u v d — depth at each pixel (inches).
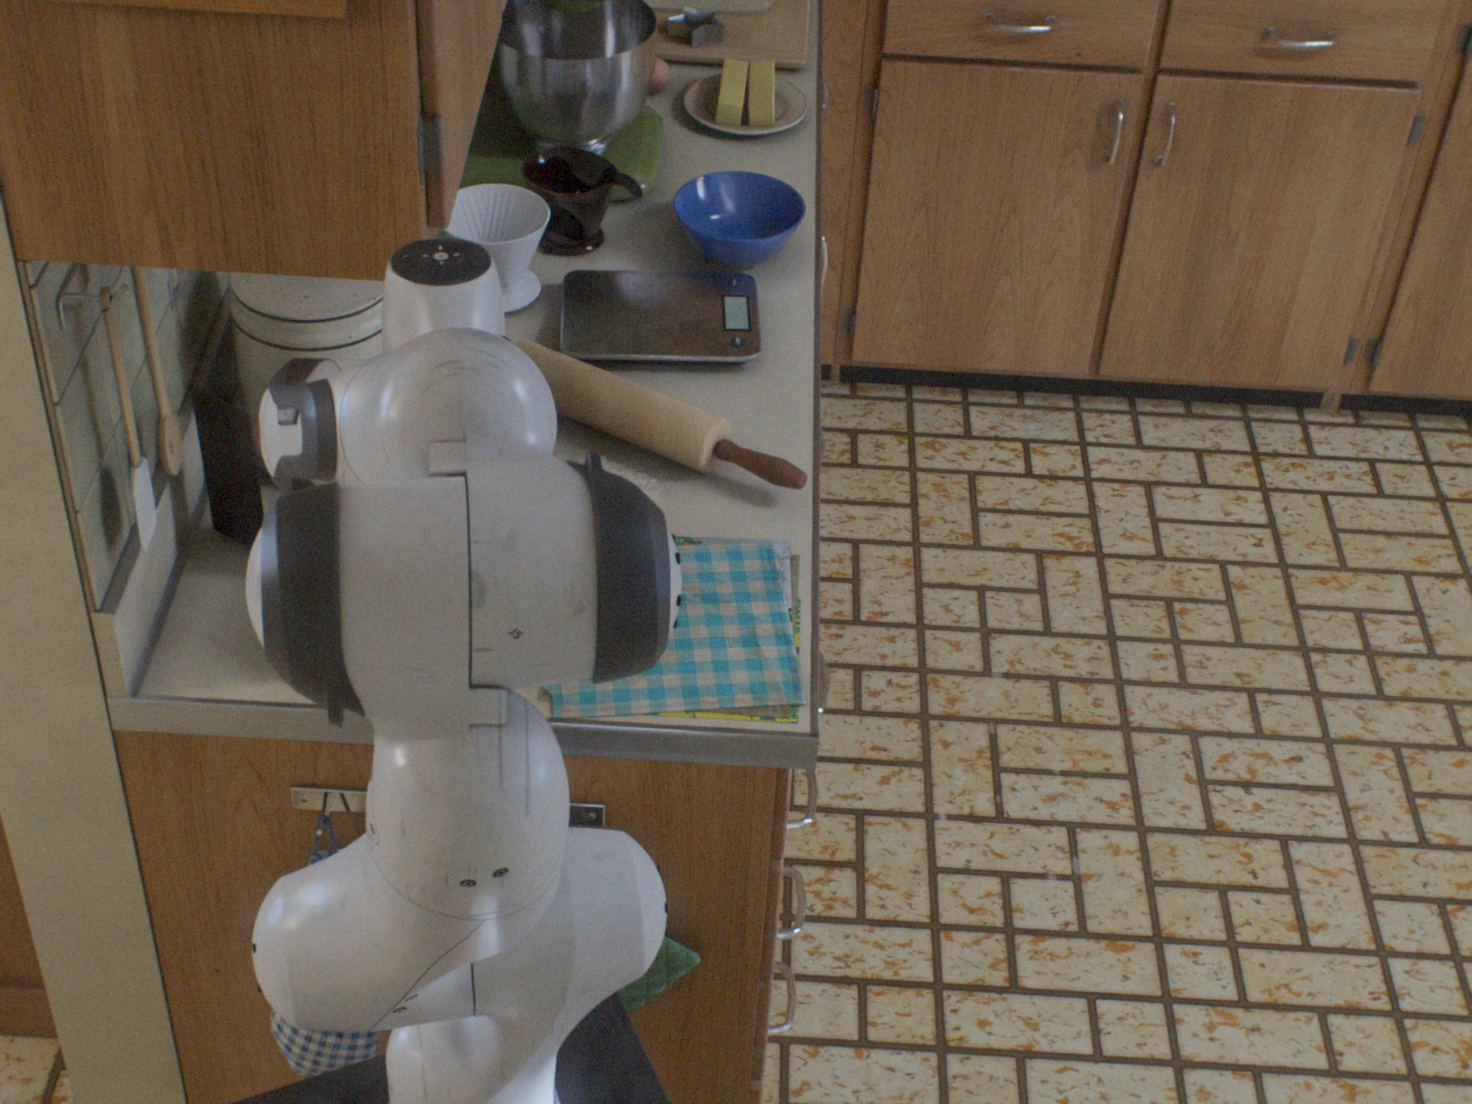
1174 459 146.59
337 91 58.43
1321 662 131.37
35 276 63.13
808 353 91.90
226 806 77.58
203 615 77.53
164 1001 85.06
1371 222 137.69
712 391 89.47
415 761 41.68
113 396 71.66
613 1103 64.00
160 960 83.55
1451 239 138.28
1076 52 130.72
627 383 85.72
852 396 150.67
